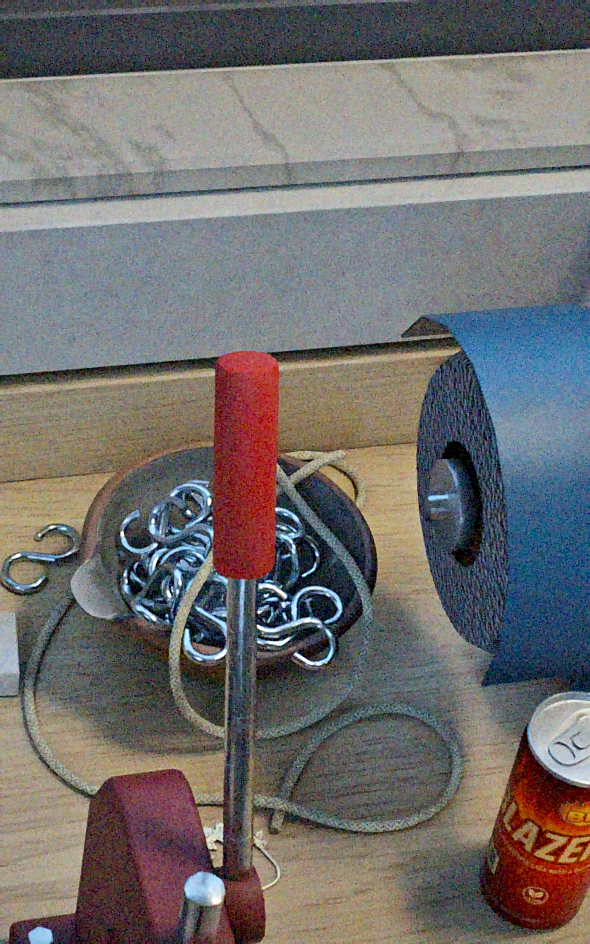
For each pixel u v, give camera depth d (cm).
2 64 123.0
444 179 126.5
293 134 123.7
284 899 116.1
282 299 127.4
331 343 130.8
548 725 110.5
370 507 134.5
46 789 118.6
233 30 125.2
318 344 130.6
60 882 115.1
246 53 126.5
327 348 132.5
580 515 106.9
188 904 91.9
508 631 108.0
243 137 122.9
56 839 116.7
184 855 97.2
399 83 127.8
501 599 111.0
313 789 120.8
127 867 98.0
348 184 125.2
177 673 117.1
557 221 128.4
